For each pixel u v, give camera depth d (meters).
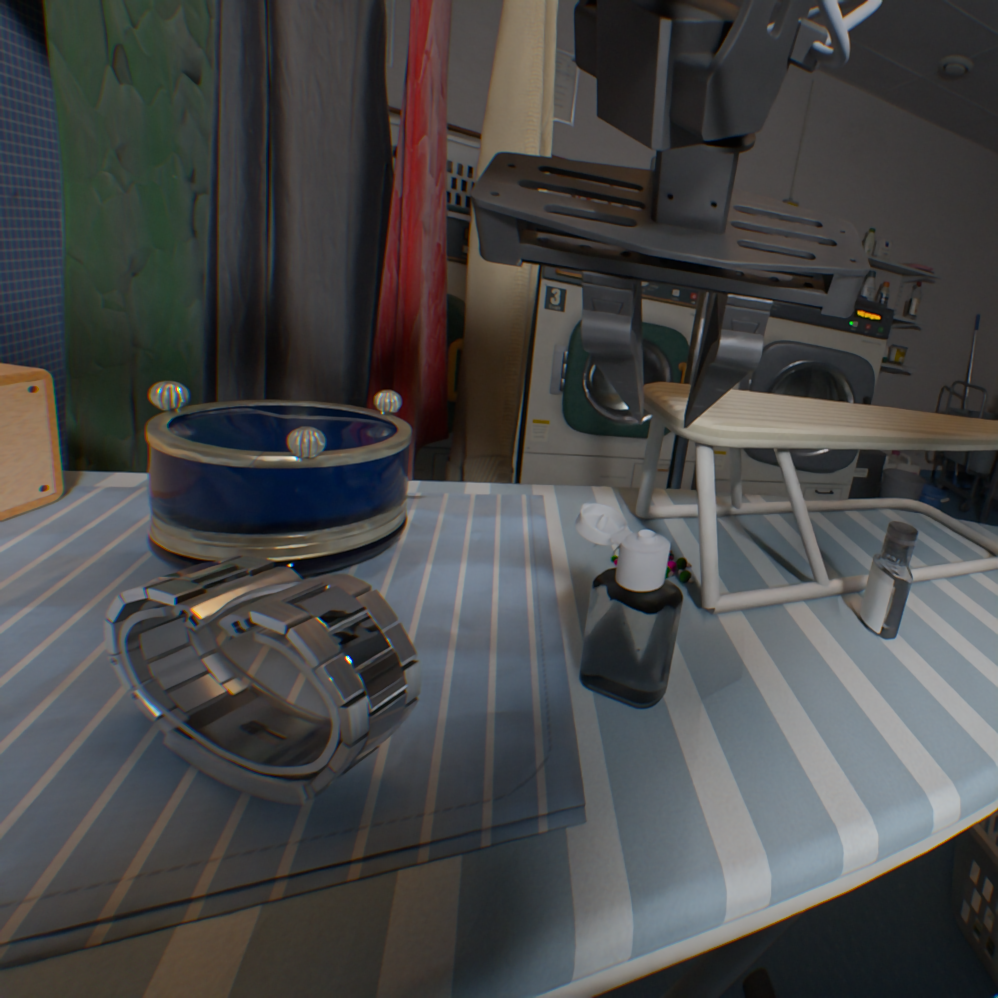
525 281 0.533
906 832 0.232
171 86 0.497
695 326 0.851
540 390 2.068
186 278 0.543
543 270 1.949
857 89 3.223
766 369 2.321
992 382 4.428
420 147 0.489
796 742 0.259
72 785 0.175
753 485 2.539
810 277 0.254
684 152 0.189
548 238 0.207
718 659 0.305
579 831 0.197
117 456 0.481
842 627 0.363
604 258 0.208
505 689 0.249
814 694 0.294
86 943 0.142
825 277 0.235
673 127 0.165
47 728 0.190
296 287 0.504
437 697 0.237
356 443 0.296
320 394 0.641
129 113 0.462
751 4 0.145
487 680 0.252
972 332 4.176
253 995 0.140
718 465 2.427
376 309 0.848
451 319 1.695
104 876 0.154
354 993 0.144
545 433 2.121
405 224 0.497
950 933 1.058
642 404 0.286
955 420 0.540
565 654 0.283
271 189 0.474
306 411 0.325
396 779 0.198
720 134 0.164
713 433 0.325
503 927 0.165
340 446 0.287
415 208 0.498
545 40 0.503
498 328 0.531
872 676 0.319
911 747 0.271
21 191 0.486
